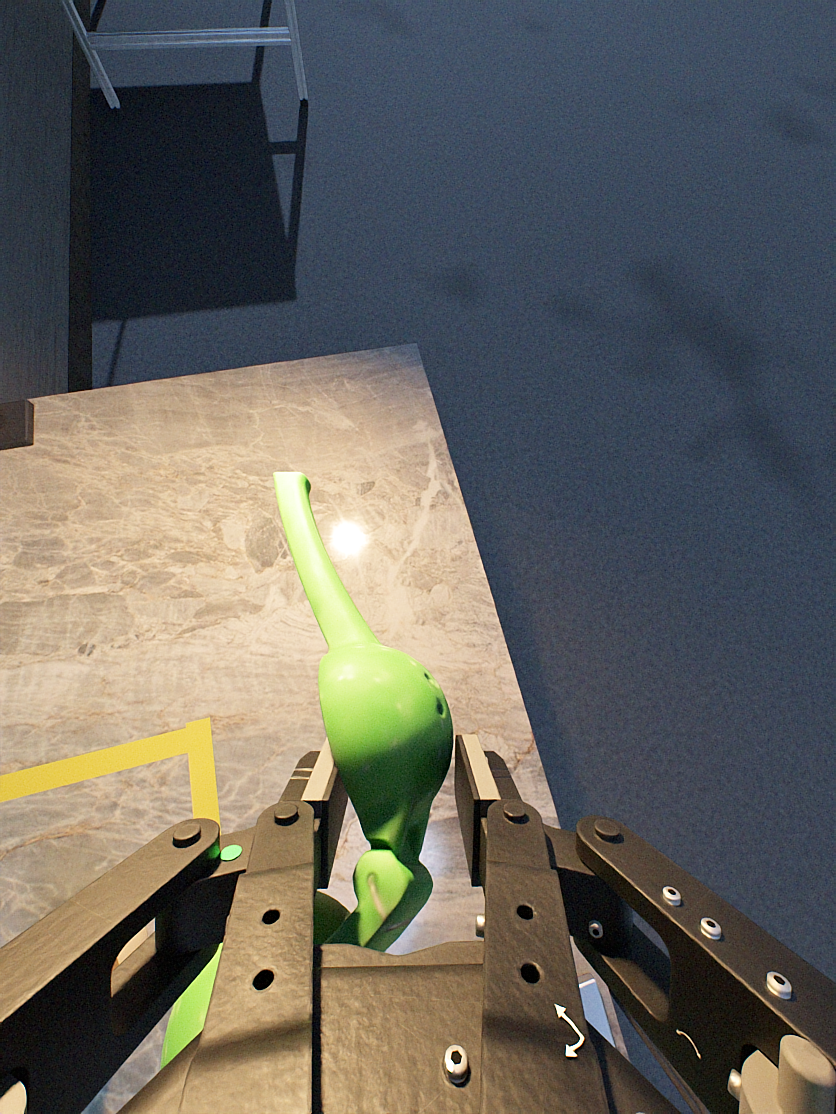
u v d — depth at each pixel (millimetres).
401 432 537
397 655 138
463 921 390
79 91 1609
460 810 120
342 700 118
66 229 1341
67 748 406
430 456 530
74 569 456
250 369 547
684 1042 64
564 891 83
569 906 83
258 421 526
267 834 83
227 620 453
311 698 436
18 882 372
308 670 444
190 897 77
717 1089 59
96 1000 60
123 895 68
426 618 470
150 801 398
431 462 528
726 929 64
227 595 460
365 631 156
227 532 481
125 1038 65
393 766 113
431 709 126
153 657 436
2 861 376
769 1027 53
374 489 511
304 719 430
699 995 62
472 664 459
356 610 167
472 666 459
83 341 1310
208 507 488
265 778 412
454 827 412
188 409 523
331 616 161
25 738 405
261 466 508
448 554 494
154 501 485
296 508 207
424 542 496
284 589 467
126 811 394
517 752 437
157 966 75
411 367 568
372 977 57
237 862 82
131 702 422
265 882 66
